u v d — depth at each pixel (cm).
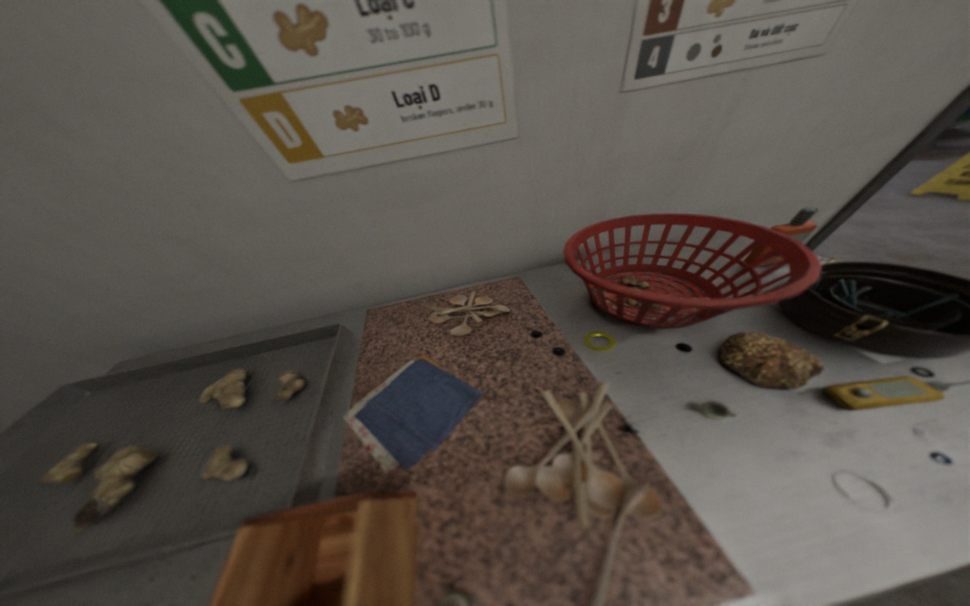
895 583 22.6
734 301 32.7
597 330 50.5
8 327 55.3
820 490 27.9
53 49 29.8
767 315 47.3
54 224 42.8
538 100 43.5
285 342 58.5
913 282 43.1
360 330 61.2
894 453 29.4
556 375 43.8
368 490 34.2
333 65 35.4
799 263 38.0
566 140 49.5
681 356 43.2
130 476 39.2
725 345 42.1
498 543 28.2
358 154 44.1
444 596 25.7
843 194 78.7
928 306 39.7
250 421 45.5
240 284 59.0
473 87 40.4
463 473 34.1
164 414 49.7
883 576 22.9
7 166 36.4
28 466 44.9
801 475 29.1
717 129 54.2
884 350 37.7
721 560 25.0
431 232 58.9
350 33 33.5
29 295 51.0
